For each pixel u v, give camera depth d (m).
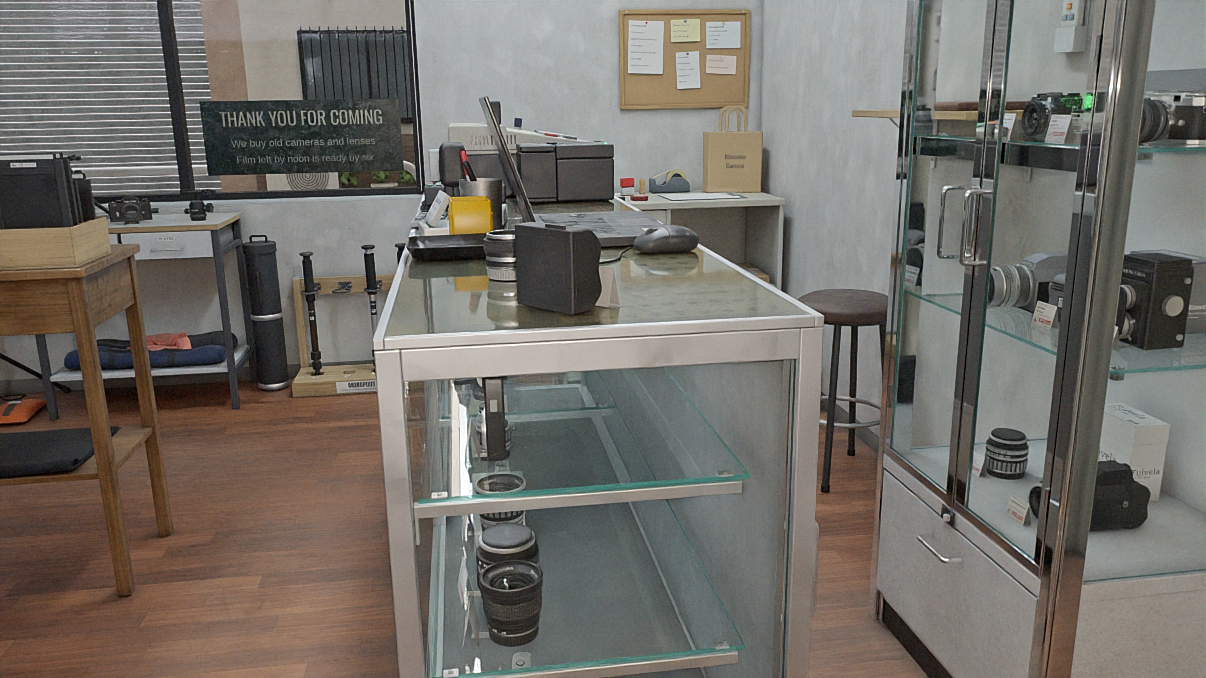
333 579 2.272
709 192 3.869
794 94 3.581
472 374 0.895
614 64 3.850
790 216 3.695
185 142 3.752
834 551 2.371
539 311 0.985
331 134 3.856
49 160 1.966
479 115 3.818
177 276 3.791
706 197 3.684
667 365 0.923
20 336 3.755
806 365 0.946
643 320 0.937
